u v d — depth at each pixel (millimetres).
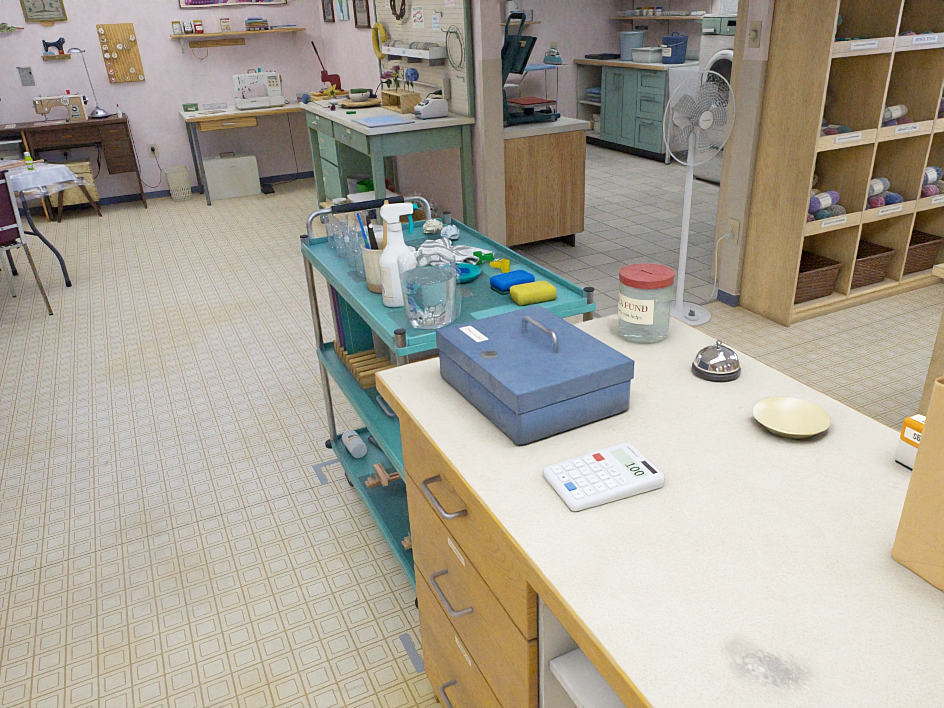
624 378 1194
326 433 2943
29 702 1841
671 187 6391
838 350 3422
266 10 6646
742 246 3800
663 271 1448
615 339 1490
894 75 3699
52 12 5969
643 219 5527
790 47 3293
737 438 1144
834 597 840
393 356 2193
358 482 2339
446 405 1275
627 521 976
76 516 2520
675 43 6920
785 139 3429
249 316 4099
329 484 2628
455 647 1447
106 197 6648
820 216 3557
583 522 977
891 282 3921
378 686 1841
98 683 1885
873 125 3439
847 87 3516
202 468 2753
